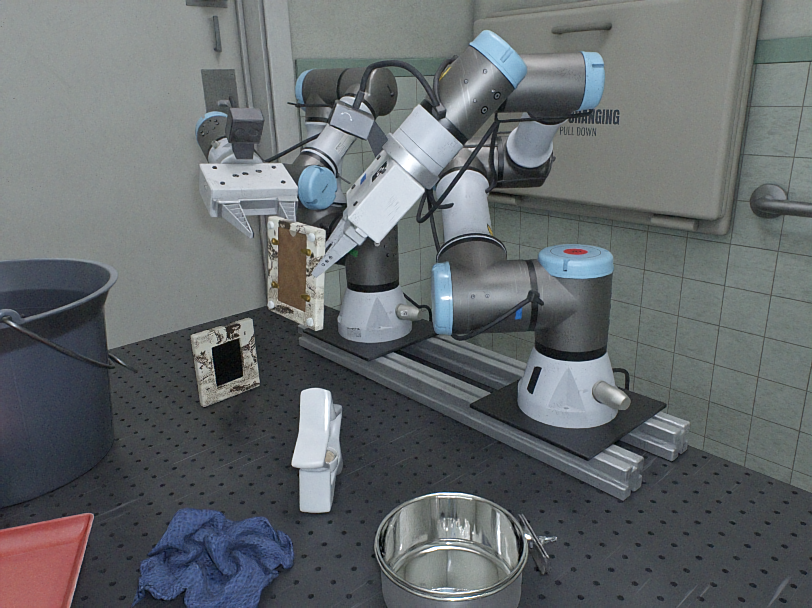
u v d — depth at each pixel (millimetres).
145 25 1500
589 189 1775
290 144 1693
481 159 921
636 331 1881
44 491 785
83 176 1482
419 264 2126
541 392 815
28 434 751
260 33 1596
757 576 631
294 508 746
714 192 1535
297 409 968
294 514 736
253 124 850
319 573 648
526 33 1806
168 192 1618
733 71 1448
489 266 787
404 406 967
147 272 1627
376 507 743
